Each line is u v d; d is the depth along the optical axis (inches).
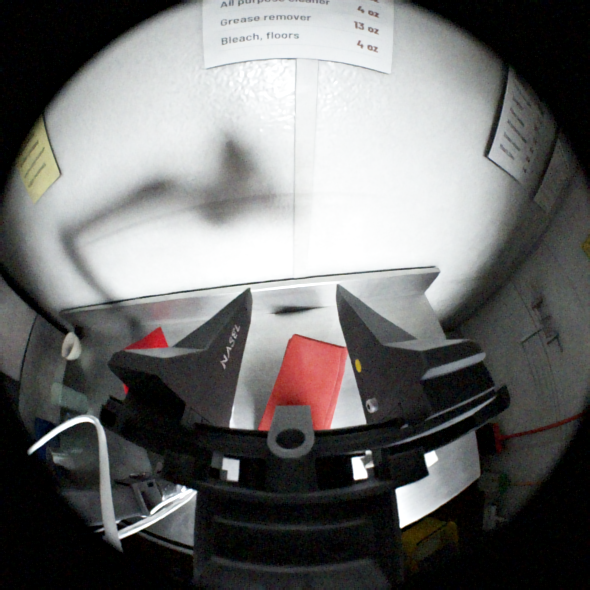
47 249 6.57
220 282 15.31
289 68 4.38
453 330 43.15
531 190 8.16
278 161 8.43
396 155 8.38
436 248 15.47
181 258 12.44
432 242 14.74
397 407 2.01
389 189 10.35
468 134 6.19
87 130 3.05
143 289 14.10
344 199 10.83
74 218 6.53
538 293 17.00
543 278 15.47
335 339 17.00
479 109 4.30
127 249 10.41
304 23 2.15
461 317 37.59
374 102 5.85
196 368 2.26
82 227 7.39
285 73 4.59
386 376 2.39
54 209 4.95
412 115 6.15
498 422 22.22
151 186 7.67
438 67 3.04
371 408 2.61
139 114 4.19
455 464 8.68
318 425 10.38
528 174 6.78
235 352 3.55
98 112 2.69
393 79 4.54
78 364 12.56
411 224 12.88
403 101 5.54
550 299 13.83
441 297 24.81
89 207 6.68
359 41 2.86
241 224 11.29
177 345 2.56
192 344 2.60
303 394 11.65
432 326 17.61
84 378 11.82
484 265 19.44
